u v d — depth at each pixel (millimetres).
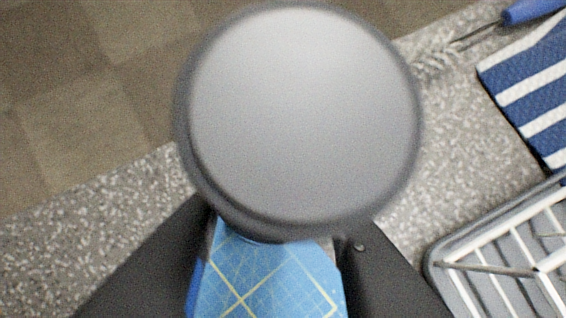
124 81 1265
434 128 346
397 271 130
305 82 79
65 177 1190
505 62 357
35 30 1271
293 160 76
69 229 302
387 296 120
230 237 309
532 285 321
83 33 1284
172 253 128
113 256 301
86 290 295
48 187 1181
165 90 1271
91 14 1299
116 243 303
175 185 316
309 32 82
